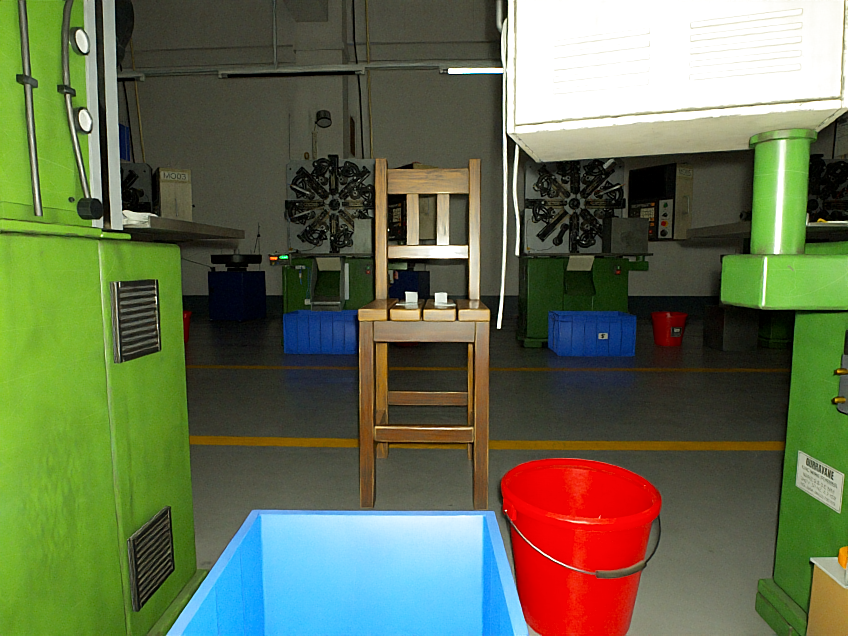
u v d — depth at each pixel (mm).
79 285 748
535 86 784
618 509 1159
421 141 7324
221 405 2739
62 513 710
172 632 582
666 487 1726
